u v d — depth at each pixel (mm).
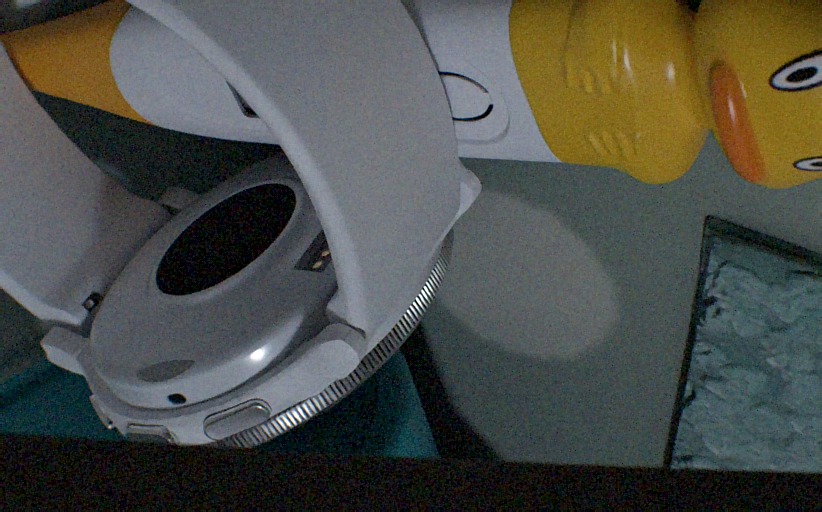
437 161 184
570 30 171
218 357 189
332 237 173
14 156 221
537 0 174
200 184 237
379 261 179
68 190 224
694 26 165
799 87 160
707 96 166
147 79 207
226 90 203
